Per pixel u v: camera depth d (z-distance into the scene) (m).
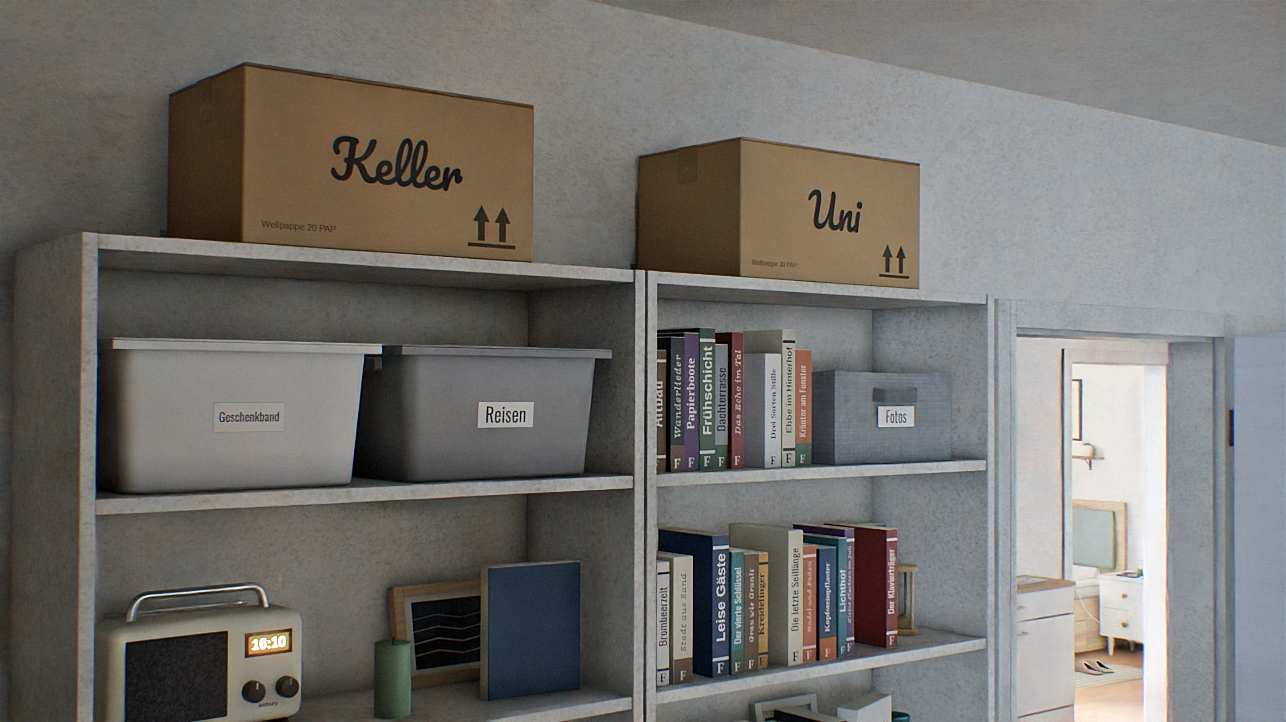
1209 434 3.604
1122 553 10.173
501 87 2.287
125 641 1.722
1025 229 3.121
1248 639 3.513
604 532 2.118
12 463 1.802
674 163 2.337
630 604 2.065
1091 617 9.911
